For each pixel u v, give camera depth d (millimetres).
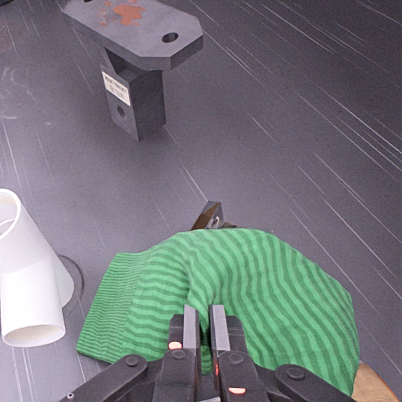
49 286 203
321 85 283
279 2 347
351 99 268
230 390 117
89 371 231
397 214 218
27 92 409
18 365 249
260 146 273
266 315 179
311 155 256
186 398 117
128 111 296
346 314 175
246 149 276
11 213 213
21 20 501
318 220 232
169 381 132
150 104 292
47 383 236
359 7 311
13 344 208
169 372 136
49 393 232
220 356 138
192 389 125
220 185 268
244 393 114
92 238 281
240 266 176
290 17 332
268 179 258
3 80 439
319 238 226
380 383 164
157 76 275
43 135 363
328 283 183
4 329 194
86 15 261
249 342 184
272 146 270
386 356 186
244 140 281
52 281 208
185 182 279
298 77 294
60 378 235
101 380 139
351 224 224
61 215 303
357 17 306
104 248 273
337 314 174
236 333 156
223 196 262
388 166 234
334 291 181
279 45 319
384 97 260
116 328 216
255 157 270
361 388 165
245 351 145
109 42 240
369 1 311
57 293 207
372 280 205
